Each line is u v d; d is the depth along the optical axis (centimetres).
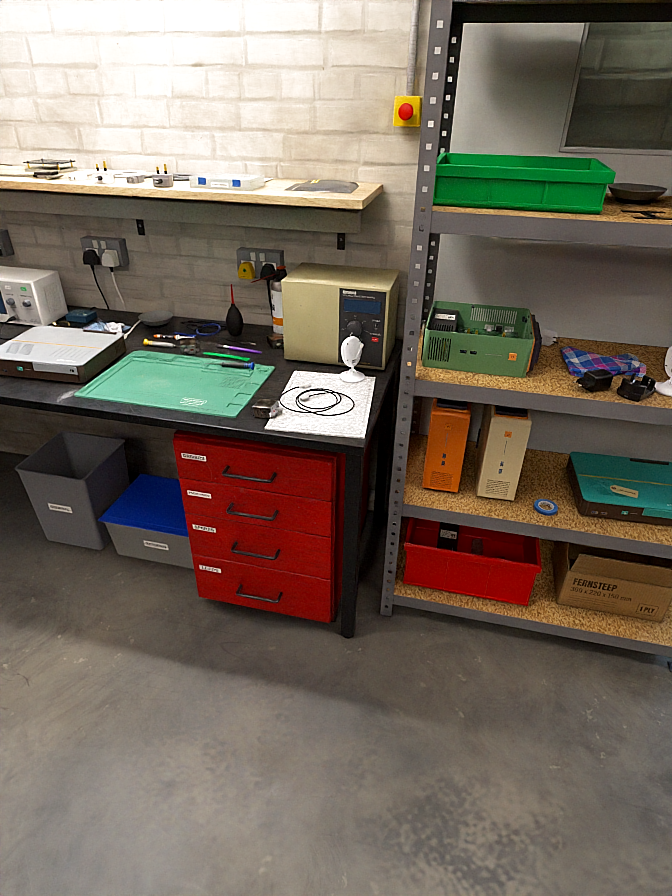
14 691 157.8
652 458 180.3
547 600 175.5
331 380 156.2
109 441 209.3
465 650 171.4
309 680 162.0
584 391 132.4
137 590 189.8
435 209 117.7
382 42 145.3
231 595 174.5
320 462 139.6
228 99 160.8
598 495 152.3
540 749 146.0
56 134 177.4
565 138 141.6
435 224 117.0
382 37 144.8
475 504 157.3
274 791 136.4
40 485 193.0
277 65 153.4
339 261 177.6
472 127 144.6
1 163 186.8
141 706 154.5
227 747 145.3
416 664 167.0
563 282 159.0
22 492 234.2
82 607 183.3
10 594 187.5
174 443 147.5
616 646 166.2
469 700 157.4
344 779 139.0
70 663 165.6
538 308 164.3
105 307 206.5
